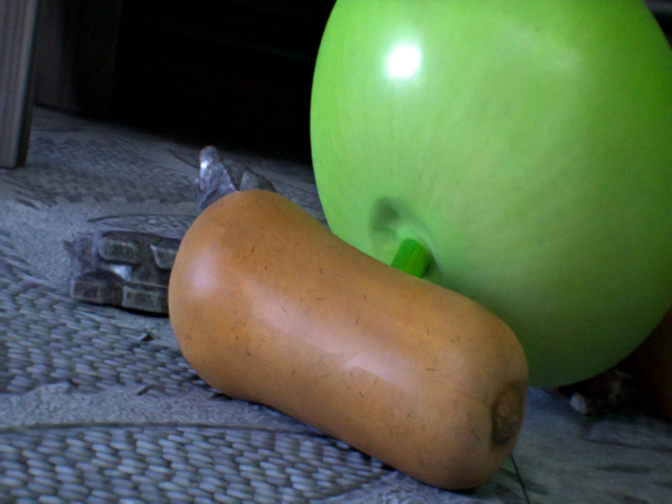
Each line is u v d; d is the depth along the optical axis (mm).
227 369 529
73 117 1284
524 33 540
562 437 598
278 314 513
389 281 506
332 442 522
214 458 477
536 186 541
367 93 568
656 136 547
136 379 544
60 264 704
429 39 551
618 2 552
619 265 554
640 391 715
